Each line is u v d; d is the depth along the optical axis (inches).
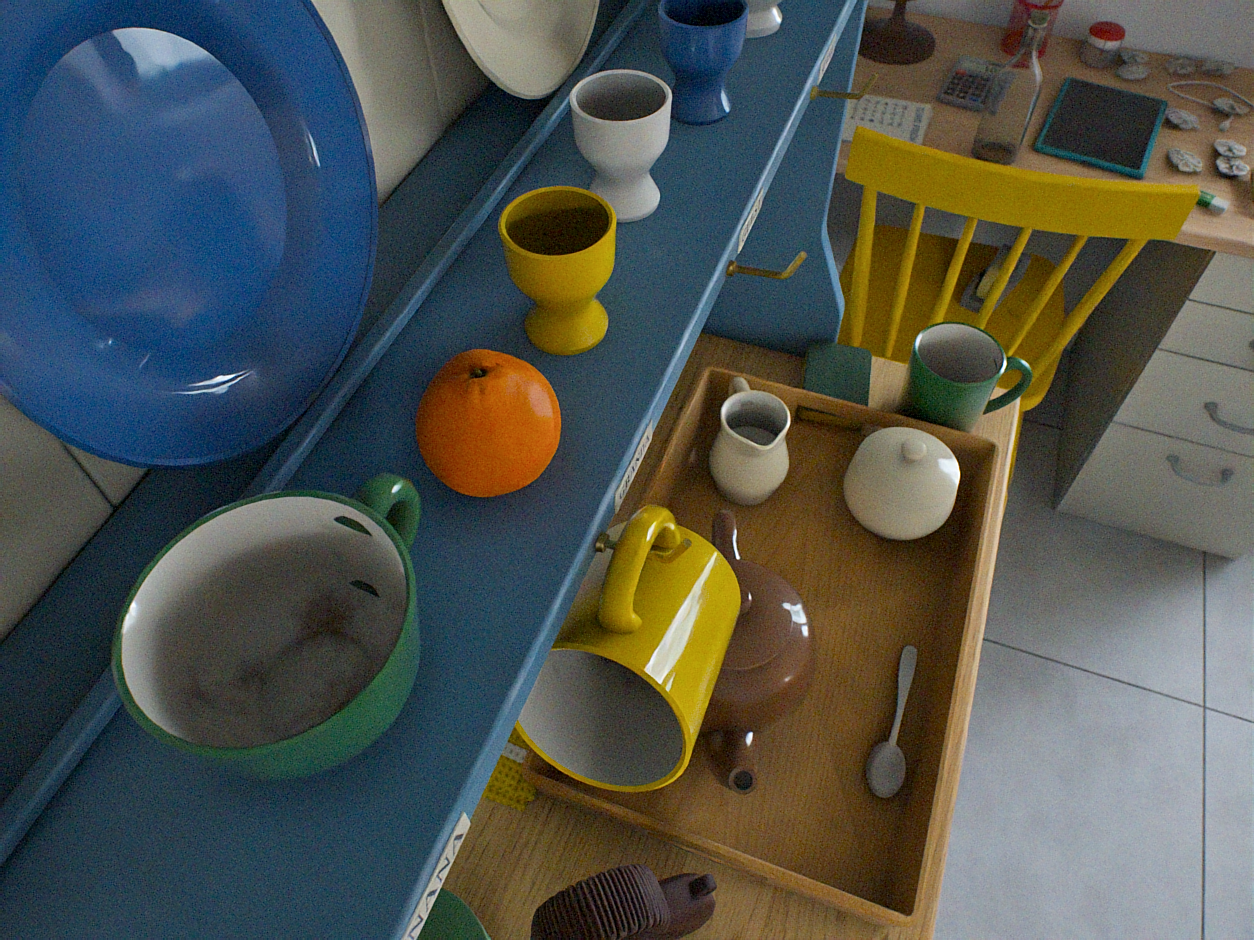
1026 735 63.96
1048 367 61.23
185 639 11.65
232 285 14.34
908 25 66.04
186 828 11.42
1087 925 56.39
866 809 26.46
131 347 12.84
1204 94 61.22
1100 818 60.35
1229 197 54.23
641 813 26.54
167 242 13.13
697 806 26.63
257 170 14.44
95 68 11.73
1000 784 61.91
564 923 19.92
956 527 32.39
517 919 25.07
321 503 11.68
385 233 18.65
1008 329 63.52
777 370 37.59
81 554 13.99
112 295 12.46
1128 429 65.53
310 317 15.43
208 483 14.78
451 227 18.23
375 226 16.32
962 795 61.52
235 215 14.18
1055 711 64.98
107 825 11.45
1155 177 55.56
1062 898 57.39
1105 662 67.20
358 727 10.33
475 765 11.86
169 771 11.87
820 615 30.37
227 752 9.56
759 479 31.53
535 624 13.09
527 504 14.39
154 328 13.16
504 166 19.45
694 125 20.81
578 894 20.08
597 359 16.31
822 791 26.81
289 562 12.46
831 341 36.67
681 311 17.03
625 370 16.13
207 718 11.51
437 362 16.35
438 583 13.54
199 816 11.51
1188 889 57.49
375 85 17.98
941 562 31.52
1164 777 61.89
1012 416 35.81
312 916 10.76
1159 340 59.50
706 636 15.19
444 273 17.84
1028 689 66.06
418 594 13.43
